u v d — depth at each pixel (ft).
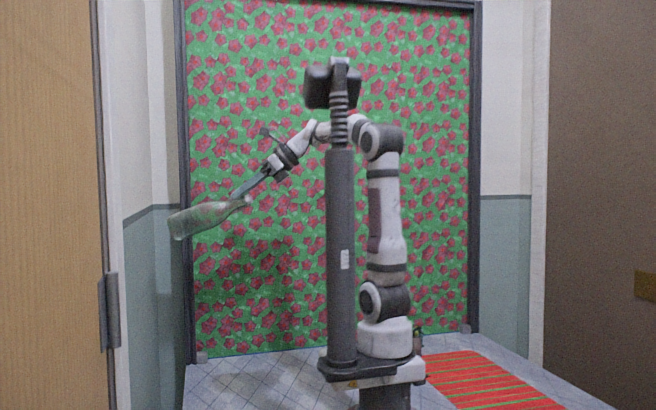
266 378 3.918
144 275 3.515
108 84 2.167
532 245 5.002
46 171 1.407
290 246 4.476
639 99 3.760
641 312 3.803
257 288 4.423
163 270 4.345
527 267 5.176
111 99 2.211
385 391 2.747
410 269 4.812
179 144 4.063
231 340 4.396
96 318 1.987
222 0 4.162
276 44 4.309
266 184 4.376
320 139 3.445
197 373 4.038
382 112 4.616
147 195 3.878
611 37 3.996
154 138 4.245
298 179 4.450
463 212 4.921
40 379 1.299
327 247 2.598
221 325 4.362
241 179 4.314
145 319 3.489
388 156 2.718
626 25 3.853
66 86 1.650
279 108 4.357
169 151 4.286
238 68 4.238
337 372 2.552
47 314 1.374
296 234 4.482
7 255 1.108
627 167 3.886
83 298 1.786
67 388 1.546
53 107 1.495
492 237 5.211
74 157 1.724
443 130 4.796
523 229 5.220
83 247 1.811
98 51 2.156
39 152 1.352
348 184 2.538
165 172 4.290
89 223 1.919
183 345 4.439
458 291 4.972
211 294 4.319
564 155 4.555
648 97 3.684
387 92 4.614
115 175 2.250
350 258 2.575
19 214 1.189
